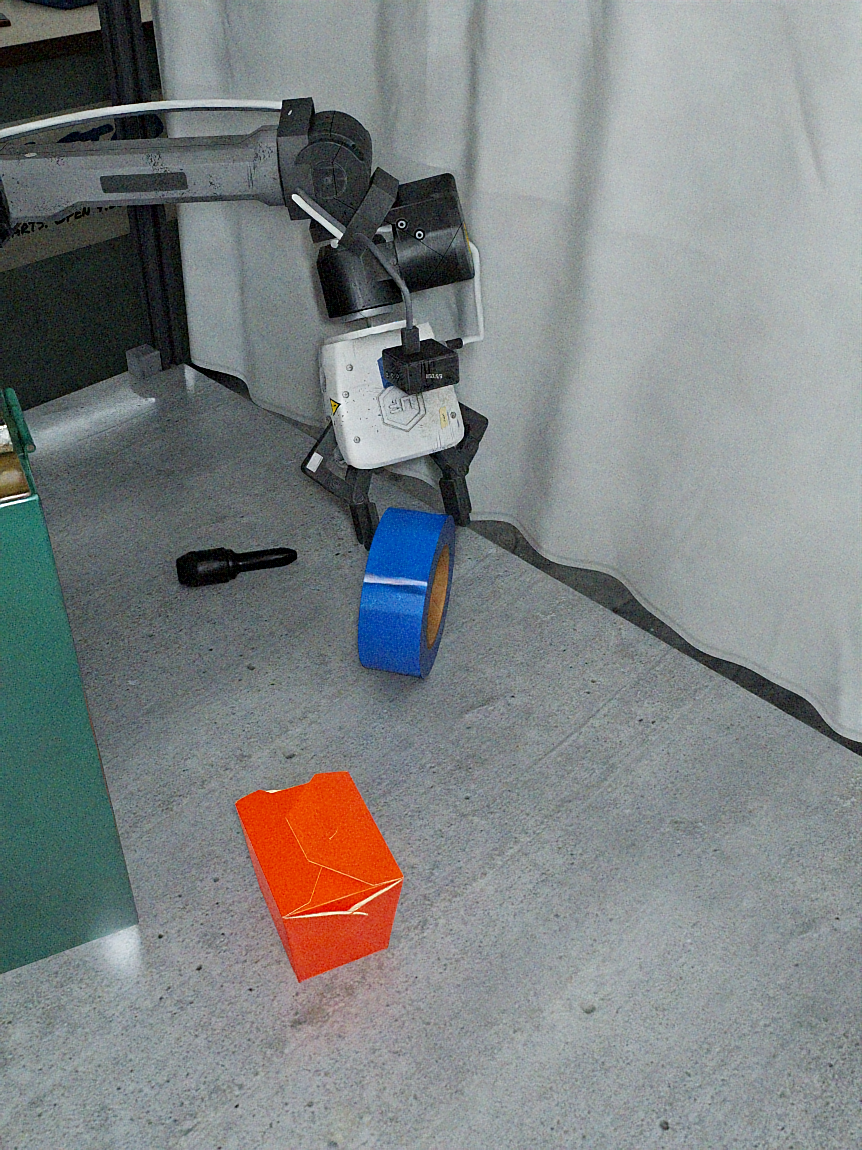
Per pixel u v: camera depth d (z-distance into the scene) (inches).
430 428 33.70
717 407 32.47
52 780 24.02
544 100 32.24
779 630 34.40
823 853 30.35
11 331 98.56
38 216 31.51
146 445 45.84
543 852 30.16
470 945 27.87
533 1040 25.94
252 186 30.97
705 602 35.61
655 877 29.61
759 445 31.51
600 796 31.75
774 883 29.54
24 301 98.14
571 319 34.67
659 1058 25.67
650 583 37.70
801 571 32.75
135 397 48.90
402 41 34.54
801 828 31.01
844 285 27.70
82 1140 23.93
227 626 37.12
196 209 46.09
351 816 26.91
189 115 43.61
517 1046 25.82
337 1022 26.18
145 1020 26.11
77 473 44.10
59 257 98.66
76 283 101.09
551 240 34.62
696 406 33.21
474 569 39.84
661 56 28.89
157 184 30.92
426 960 27.52
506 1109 24.66
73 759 23.93
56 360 103.26
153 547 40.43
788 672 35.00
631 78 29.49
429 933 28.12
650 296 32.94
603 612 38.13
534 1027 26.20
